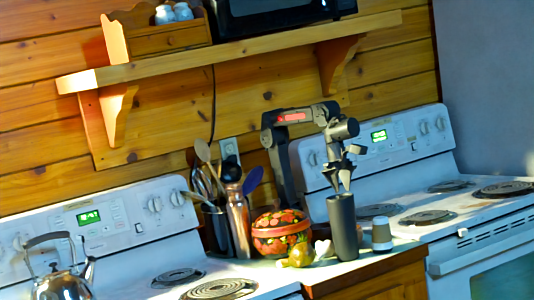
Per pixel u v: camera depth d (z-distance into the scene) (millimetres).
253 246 2649
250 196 2938
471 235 2544
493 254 2540
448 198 2894
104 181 2653
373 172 3039
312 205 2946
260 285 2300
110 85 2456
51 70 2506
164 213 2651
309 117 2496
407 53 3181
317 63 2959
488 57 2987
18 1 2423
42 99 2508
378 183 3082
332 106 2443
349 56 2817
